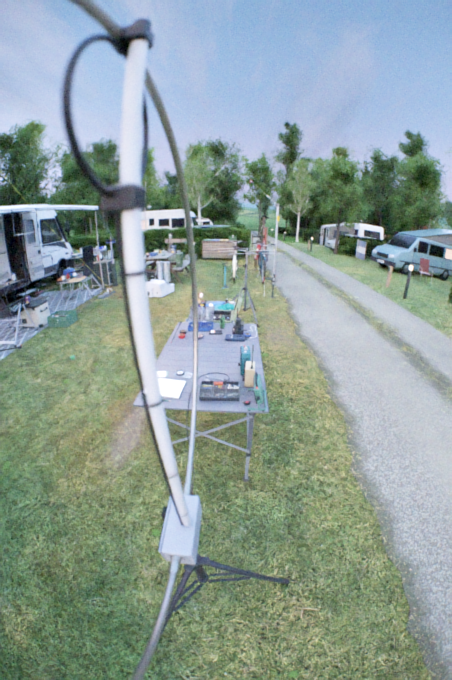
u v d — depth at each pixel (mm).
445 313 5092
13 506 1032
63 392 2240
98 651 435
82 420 1917
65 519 1090
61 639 421
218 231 10277
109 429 1874
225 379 1399
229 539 1147
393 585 758
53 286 6575
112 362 2816
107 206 198
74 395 2211
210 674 433
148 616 687
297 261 10626
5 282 4534
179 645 566
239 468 1626
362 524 1164
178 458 1682
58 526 1035
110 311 4463
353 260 12992
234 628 672
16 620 393
